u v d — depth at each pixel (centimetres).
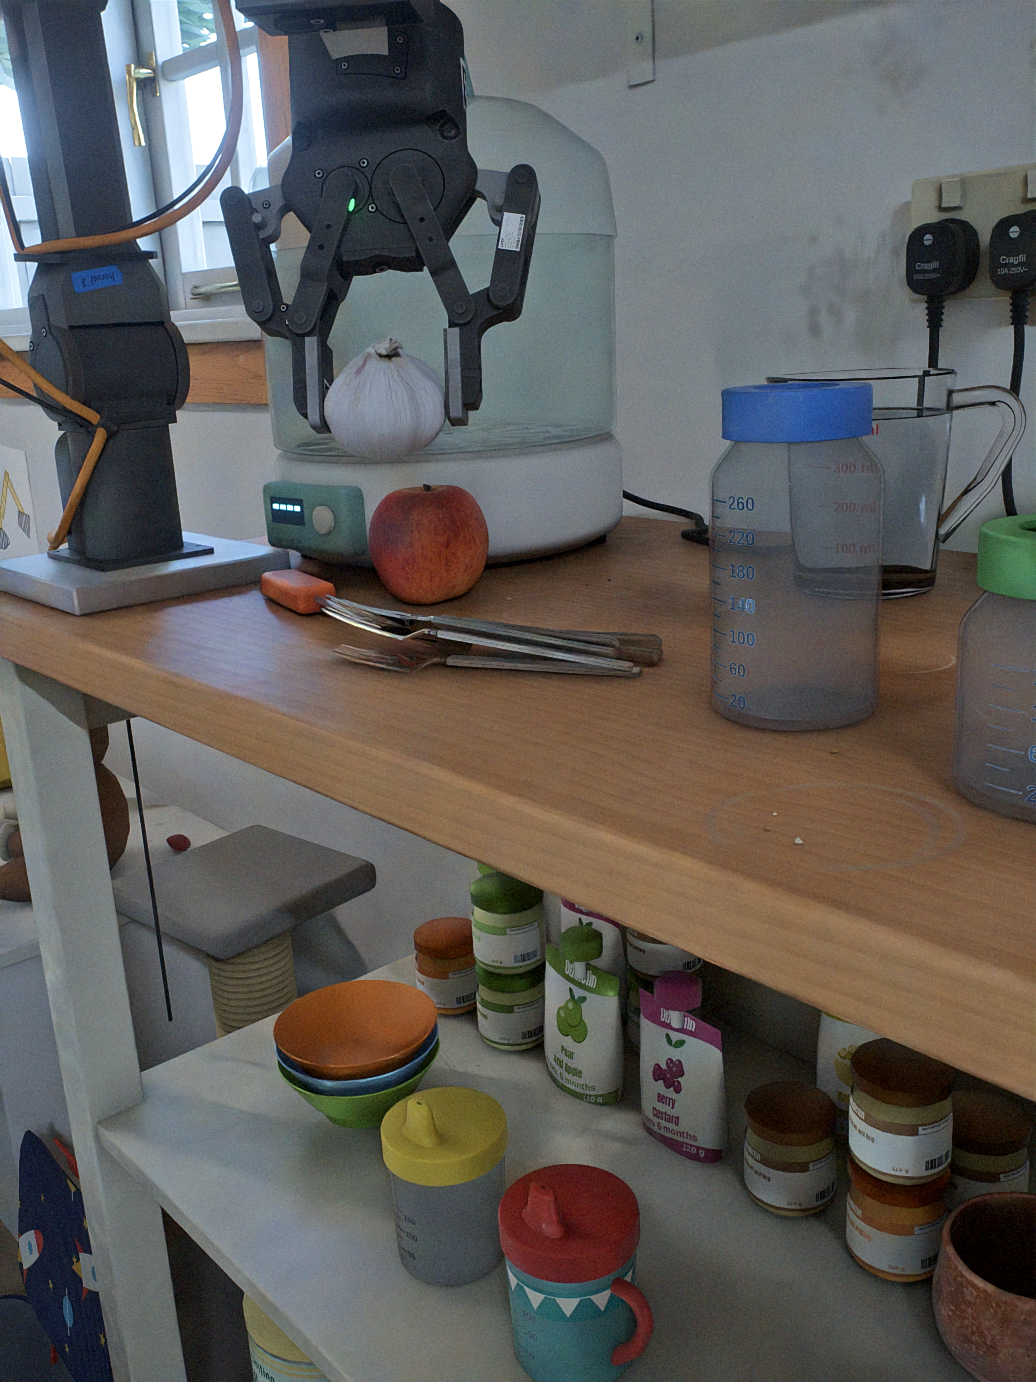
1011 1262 73.3
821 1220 81.1
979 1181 78.1
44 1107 144.1
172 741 185.1
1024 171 73.4
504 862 45.0
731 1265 77.7
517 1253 67.4
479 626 59.3
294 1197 85.9
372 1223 83.0
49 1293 123.4
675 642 63.1
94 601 77.0
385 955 152.5
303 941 167.8
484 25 106.5
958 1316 66.9
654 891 39.4
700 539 87.0
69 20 76.7
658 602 72.0
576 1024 94.1
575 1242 67.0
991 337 79.5
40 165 78.1
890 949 33.1
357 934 156.5
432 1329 74.0
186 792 185.3
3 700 88.4
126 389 81.0
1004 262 72.6
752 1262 77.8
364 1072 89.2
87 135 78.1
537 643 58.5
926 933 32.9
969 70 76.9
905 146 81.0
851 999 34.4
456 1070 99.5
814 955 35.1
